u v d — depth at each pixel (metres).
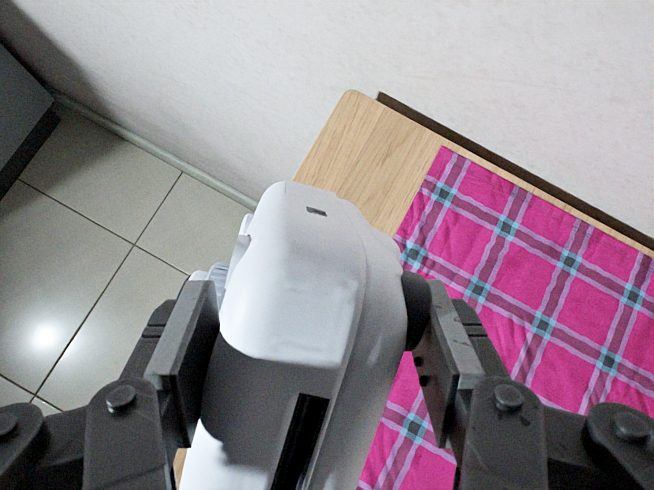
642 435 0.072
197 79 0.679
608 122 0.350
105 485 0.063
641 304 0.425
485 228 0.429
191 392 0.099
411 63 0.405
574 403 0.401
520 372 0.403
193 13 0.516
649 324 0.421
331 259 0.101
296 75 0.524
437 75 0.401
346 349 0.097
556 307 0.418
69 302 1.200
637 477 0.068
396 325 0.101
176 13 0.536
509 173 0.443
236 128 0.784
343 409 0.102
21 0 0.757
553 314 0.417
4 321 1.179
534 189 0.441
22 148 1.213
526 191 0.439
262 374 0.097
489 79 0.374
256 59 0.537
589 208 0.465
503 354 0.405
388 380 0.104
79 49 0.831
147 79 0.790
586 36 0.295
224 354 0.100
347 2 0.377
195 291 0.114
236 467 0.103
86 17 0.682
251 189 1.120
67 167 1.273
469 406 0.084
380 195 0.428
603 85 0.322
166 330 0.100
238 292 0.098
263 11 0.446
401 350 0.104
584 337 0.414
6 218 1.232
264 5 0.437
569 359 0.409
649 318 0.423
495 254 0.424
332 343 0.096
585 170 0.415
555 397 0.401
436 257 0.419
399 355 0.104
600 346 0.414
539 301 0.418
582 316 0.418
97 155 1.286
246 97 0.648
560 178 0.445
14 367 1.158
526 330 0.412
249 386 0.098
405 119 0.446
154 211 1.266
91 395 1.159
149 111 0.961
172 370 0.089
